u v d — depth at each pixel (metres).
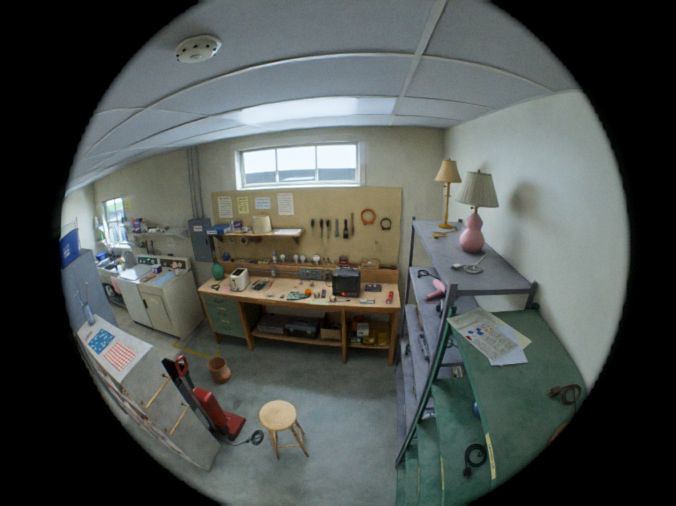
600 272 0.458
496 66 0.562
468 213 1.825
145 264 3.265
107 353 0.890
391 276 2.846
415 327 1.950
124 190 3.112
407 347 2.277
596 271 0.483
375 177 2.649
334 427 1.937
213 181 2.878
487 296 1.417
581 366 0.453
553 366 0.527
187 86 0.709
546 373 0.513
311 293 2.680
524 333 0.720
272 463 1.491
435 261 1.196
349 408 2.162
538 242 0.882
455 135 2.017
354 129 2.494
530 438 0.319
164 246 3.347
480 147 1.493
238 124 1.825
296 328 2.891
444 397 0.919
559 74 0.370
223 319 2.810
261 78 0.827
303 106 1.429
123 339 1.076
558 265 0.725
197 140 2.303
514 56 0.435
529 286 0.889
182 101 0.874
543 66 0.394
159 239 3.318
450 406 0.864
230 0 0.245
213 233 2.790
